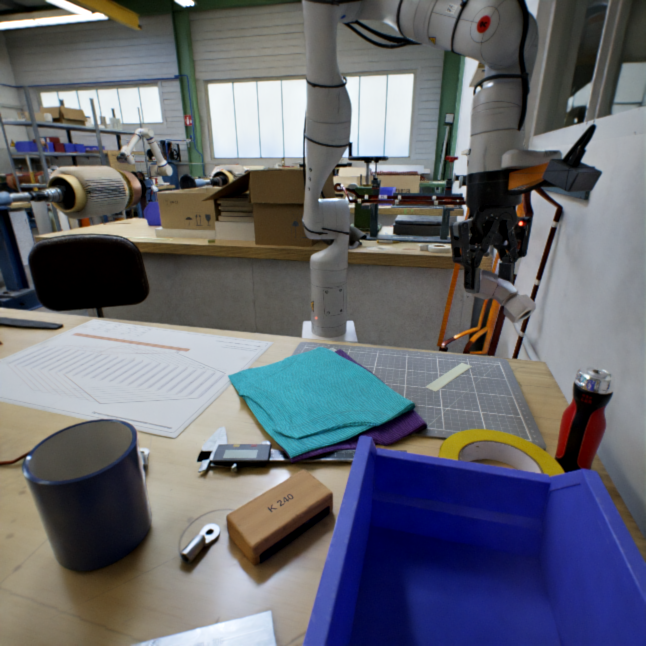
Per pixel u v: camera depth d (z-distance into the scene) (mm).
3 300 2648
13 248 2734
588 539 248
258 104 8245
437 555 337
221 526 374
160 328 823
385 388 558
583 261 773
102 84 8805
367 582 315
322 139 794
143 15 8051
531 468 425
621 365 595
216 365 672
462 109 5194
